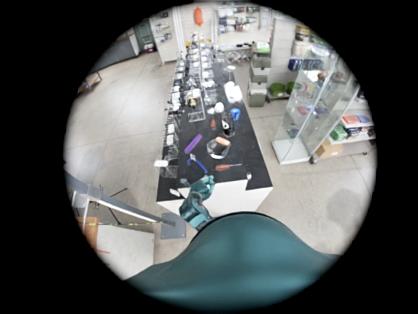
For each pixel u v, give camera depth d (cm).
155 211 163.4
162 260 134.0
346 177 168.8
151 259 131.2
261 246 8.5
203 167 72.8
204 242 10.1
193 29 338.1
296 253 8.2
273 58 210.4
